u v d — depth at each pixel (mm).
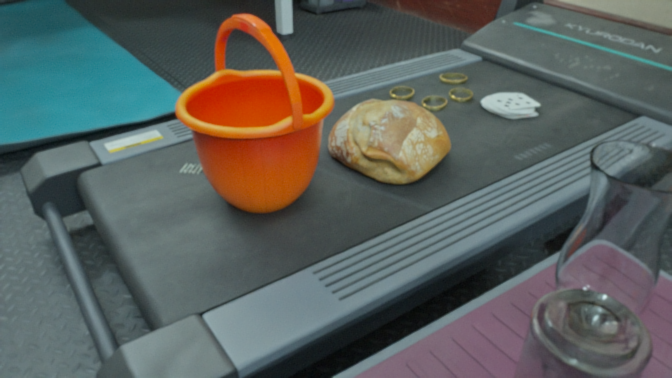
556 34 1329
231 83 818
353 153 857
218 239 732
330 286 646
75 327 780
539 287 563
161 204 806
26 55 1860
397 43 1957
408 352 491
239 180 712
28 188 866
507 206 788
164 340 565
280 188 730
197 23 2210
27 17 2328
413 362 479
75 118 1392
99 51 1884
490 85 1217
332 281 651
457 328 515
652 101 1064
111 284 860
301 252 708
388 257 690
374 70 1288
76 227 993
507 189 830
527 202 799
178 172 887
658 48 1202
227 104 826
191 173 884
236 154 685
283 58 642
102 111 1429
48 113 1412
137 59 1821
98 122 1373
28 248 939
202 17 2293
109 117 1399
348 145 864
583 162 901
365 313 649
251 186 716
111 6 2497
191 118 679
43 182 863
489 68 1315
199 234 742
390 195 825
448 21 2144
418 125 845
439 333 510
